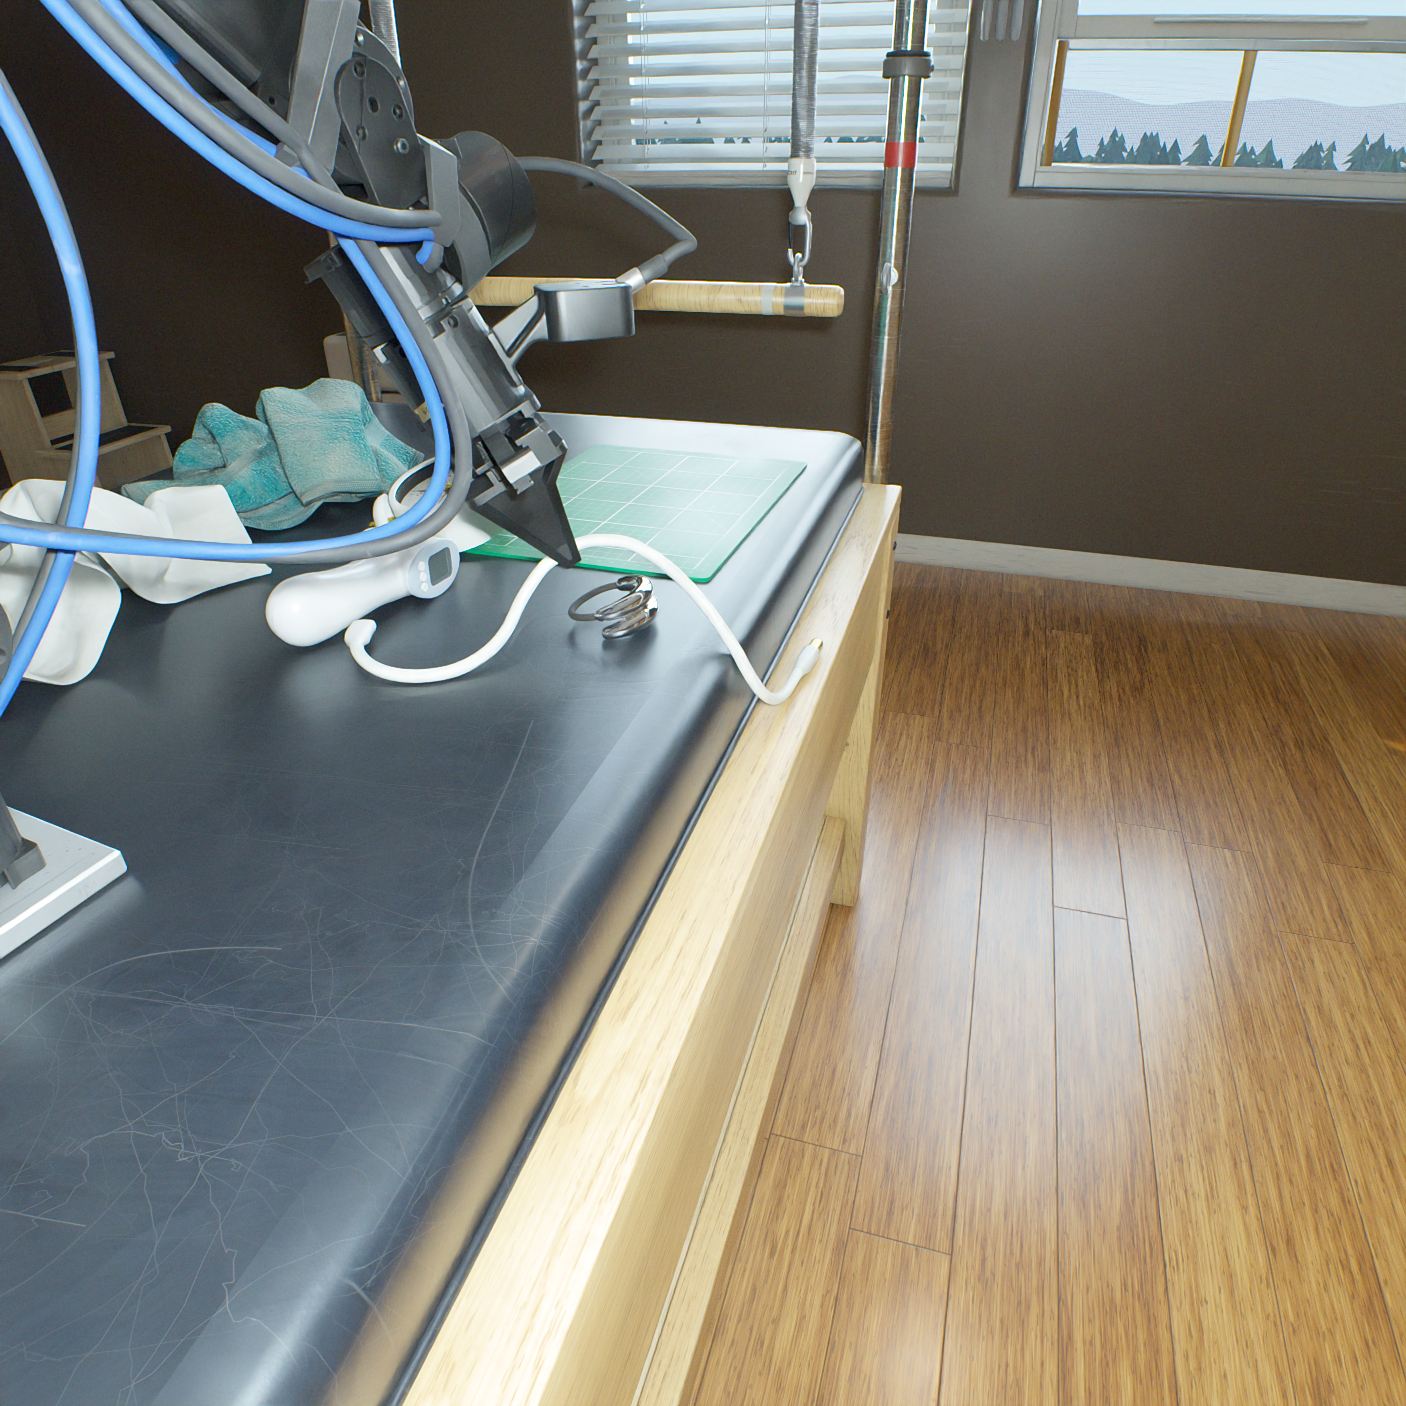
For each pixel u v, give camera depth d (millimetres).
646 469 859
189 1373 218
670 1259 462
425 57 2123
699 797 515
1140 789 1530
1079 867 1362
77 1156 267
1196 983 1166
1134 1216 904
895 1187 936
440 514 361
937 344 2125
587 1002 381
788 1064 1068
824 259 2103
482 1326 288
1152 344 1996
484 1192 307
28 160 273
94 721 481
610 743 461
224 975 329
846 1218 908
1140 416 2075
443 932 348
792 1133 991
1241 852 1387
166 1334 225
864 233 2052
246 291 2562
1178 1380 775
